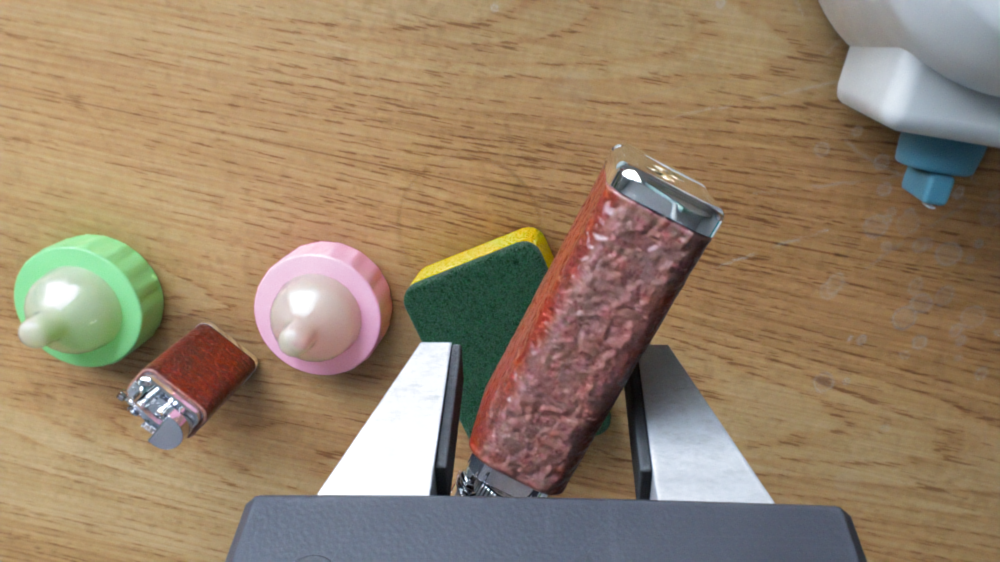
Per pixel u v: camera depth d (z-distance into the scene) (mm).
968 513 420
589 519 107
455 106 384
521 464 151
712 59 366
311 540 106
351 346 405
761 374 409
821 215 382
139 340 422
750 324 402
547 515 108
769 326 401
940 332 393
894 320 394
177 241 421
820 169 376
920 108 286
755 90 368
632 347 144
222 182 408
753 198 383
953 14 252
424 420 156
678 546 104
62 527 483
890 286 389
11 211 425
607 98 376
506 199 395
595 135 382
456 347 173
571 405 147
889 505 423
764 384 411
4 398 460
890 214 379
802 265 390
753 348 405
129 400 370
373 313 398
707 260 394
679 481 144
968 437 408
